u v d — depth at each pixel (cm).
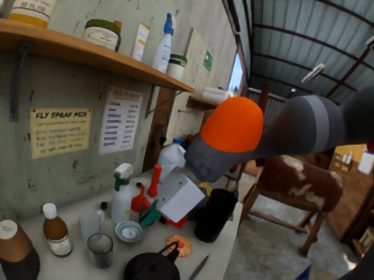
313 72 207.5
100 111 49.4
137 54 40.2
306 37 245.2
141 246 40.8
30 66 23.8
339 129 20.2
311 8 169.9
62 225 26.7
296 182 139.8
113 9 36.3
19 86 23.0
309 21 204.1
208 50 109.7
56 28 25.2
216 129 29.8
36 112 29.4
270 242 148.6
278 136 30.3
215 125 30.3
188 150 32.1
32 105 27.9
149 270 26.8
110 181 64.8
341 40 179.3
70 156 43.4
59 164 40.1
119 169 41.7
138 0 41.8
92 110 46.3
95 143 51.8
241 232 166.0
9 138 23.8
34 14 12.1
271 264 112.9
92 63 32.7
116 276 27.9
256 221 192.2
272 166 155.3
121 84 53.4
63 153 40.6
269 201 258.4
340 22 144.1
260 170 178.0
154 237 46.1
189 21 77.1
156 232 48.7
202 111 142.6
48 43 14.9
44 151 34.3
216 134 29.4
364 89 16.6
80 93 40.2
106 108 51.3
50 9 14.2
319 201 123.4
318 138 22.1
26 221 29.4
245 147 29.1
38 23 13.6
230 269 109.1
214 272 35.5
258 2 236.9
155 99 75.1
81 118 43.4
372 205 97.8
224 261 40.2
